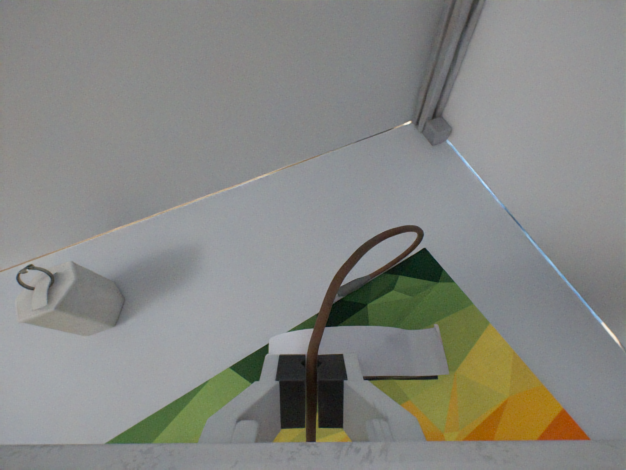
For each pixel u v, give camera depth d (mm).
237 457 61
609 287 210
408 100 302
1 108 179
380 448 64
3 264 279
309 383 107
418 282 247
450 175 295
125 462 60
